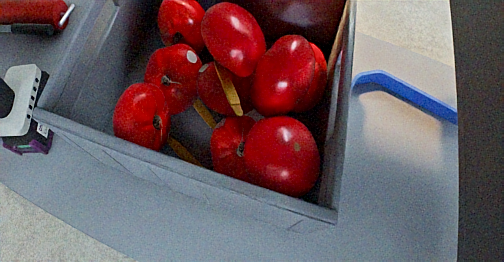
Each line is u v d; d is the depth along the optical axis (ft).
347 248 1.381
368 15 2.751
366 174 1.516
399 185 1.494
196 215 1.437
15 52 1.797
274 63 1.107
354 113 1.645
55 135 1.580
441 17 2.775
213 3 1.626
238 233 1.408
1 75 1.731
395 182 1.500
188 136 1.545
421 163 1.537
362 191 1.483
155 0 1.746
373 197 1.472
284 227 1.329
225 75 1.249
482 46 0.615
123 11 1.480
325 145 1.172
